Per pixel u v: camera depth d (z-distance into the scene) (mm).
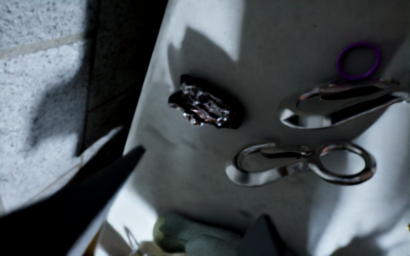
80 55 470
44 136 521
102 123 722
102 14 455
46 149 555
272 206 277
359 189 221
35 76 408
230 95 224
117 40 543
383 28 155
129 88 743
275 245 70
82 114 599
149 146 308
